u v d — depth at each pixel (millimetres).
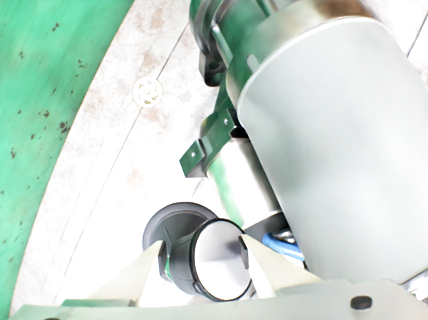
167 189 423
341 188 188
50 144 405
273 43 222
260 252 181
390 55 205
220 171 316
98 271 459
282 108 216
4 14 222
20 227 431
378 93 190
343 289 102
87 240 454
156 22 396
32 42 277
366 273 174
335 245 190
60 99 374
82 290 470
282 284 131
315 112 201
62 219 457
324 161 195
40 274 481
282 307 95
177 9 387
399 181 172
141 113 415
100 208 443
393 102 187
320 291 103
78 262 463
